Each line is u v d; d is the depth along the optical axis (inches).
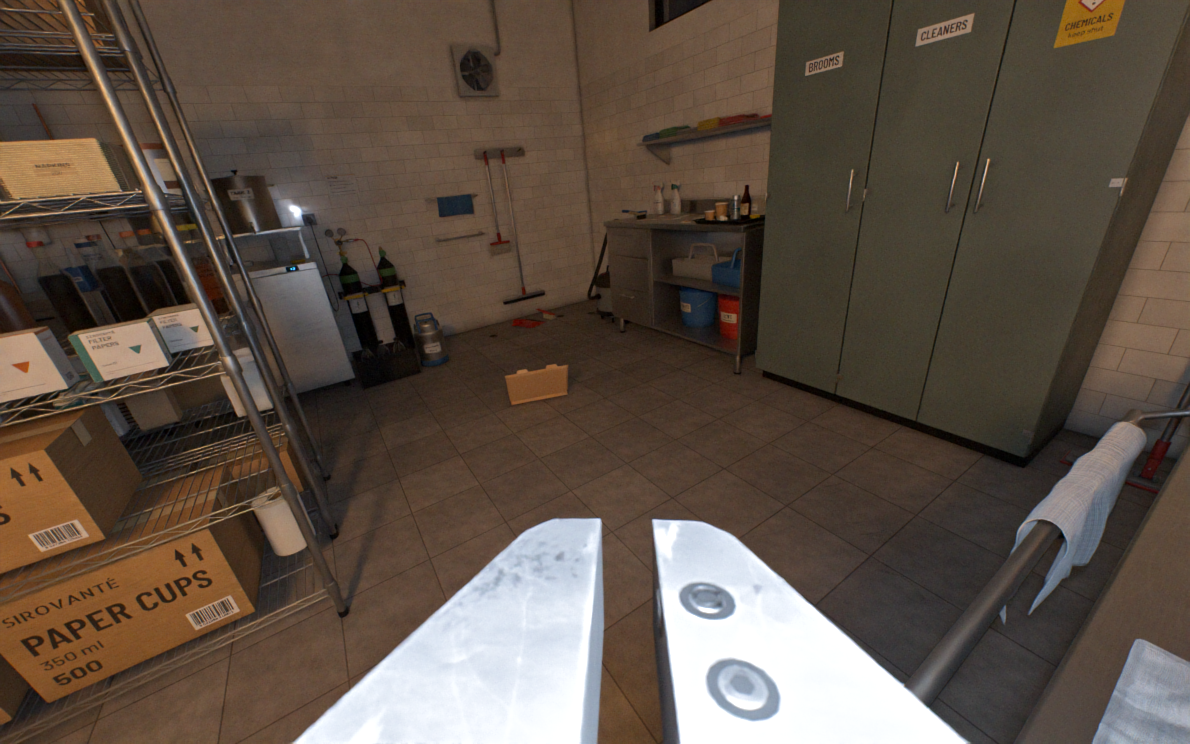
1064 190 53.68
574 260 179.39
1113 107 48.83
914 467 69.82
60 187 34.39
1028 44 52.74
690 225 102.50
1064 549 20.67
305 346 114.20
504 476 78.47
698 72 115.78
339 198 130.83
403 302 144.06
